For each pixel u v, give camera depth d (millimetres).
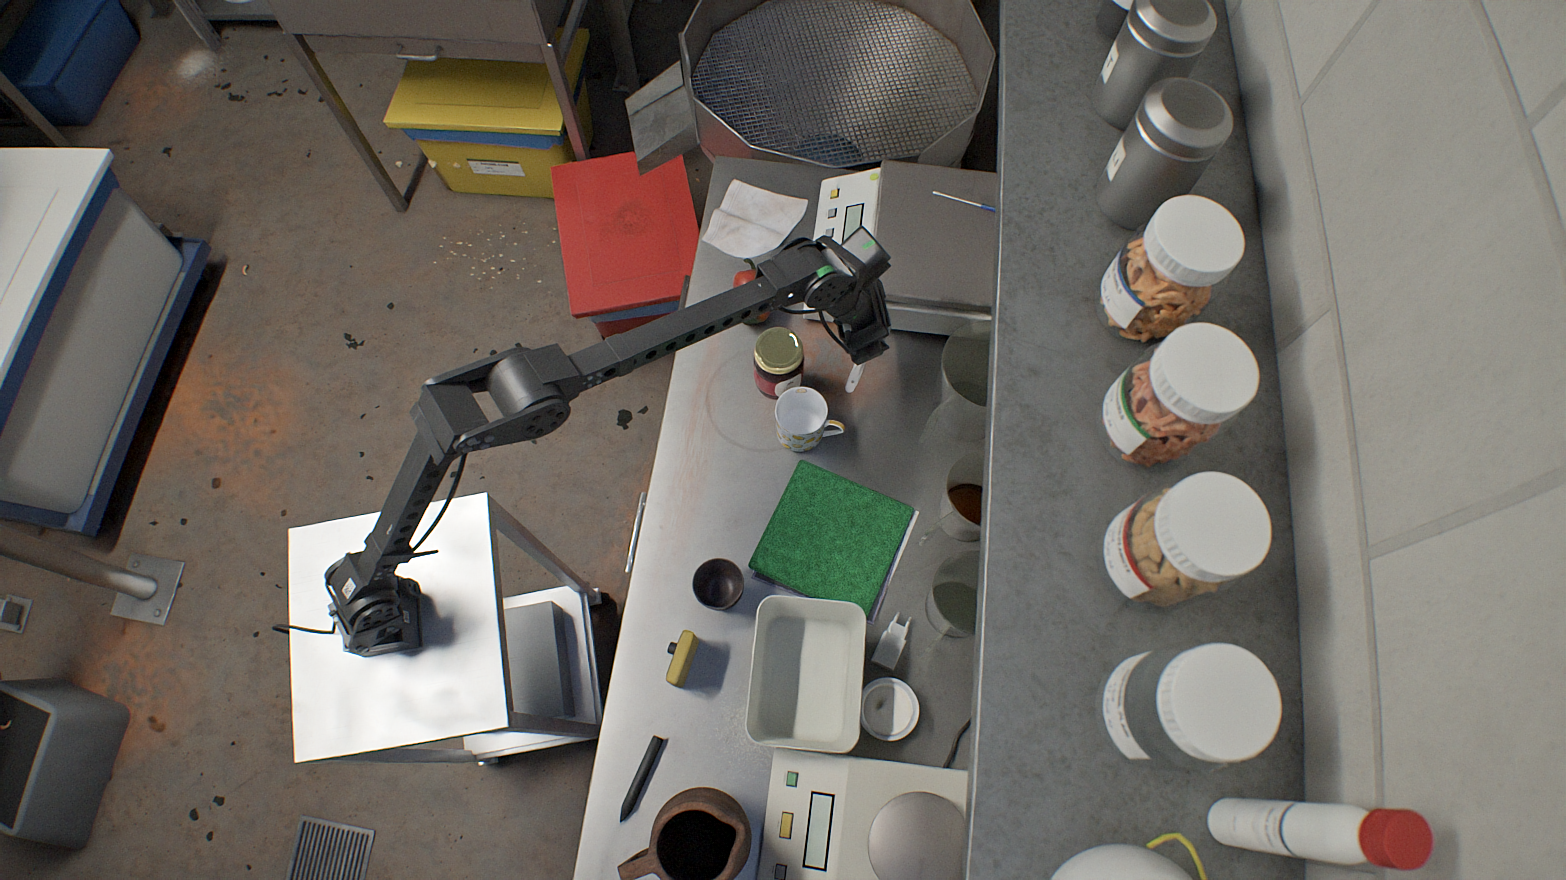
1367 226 554
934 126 1778
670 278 2045
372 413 2281
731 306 988
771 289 1014
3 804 1665
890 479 1298
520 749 1781
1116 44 694
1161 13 692
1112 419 604
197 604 2080
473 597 1193
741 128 1770
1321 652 553
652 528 1266
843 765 1080
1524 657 374
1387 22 537
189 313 2396
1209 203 583
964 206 1347
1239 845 503
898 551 1252
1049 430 638
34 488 1855
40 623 2049
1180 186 645
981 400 1348
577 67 2266
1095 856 515
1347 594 534
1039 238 702
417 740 1120
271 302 2410
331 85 2033
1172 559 507
